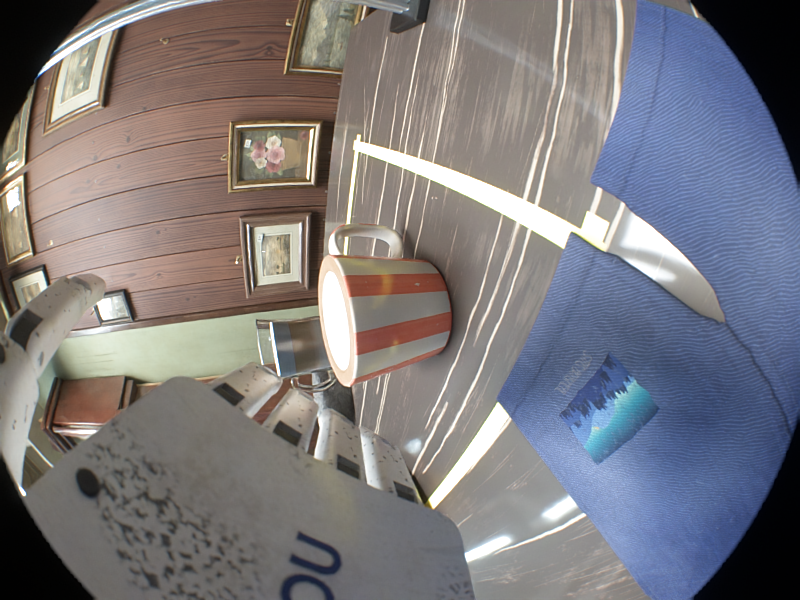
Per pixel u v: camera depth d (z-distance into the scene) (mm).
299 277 938
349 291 186
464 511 230
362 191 362
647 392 90
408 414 317
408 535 50
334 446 85
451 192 207
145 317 749
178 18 311
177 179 604
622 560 76
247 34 455
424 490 302
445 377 244
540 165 134
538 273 149
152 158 530
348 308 186
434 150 216
